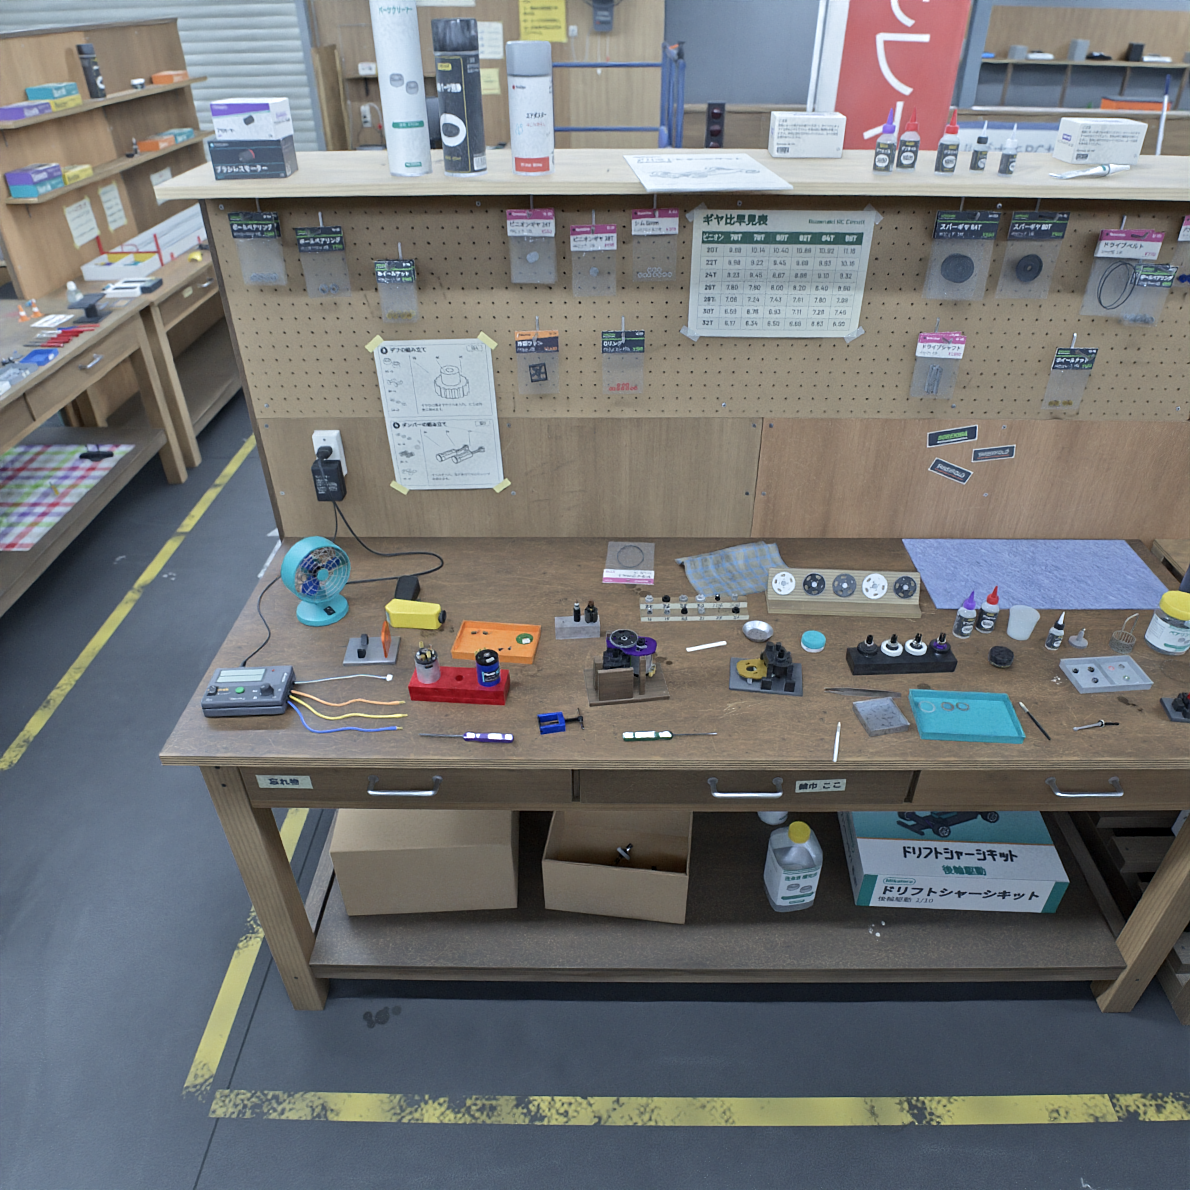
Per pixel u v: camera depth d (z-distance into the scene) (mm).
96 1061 1659
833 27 2759
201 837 2108
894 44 2782
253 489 3554
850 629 1529
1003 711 1353
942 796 1366
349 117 6033
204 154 4706
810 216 1425
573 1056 1675
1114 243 1404
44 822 2142
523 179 1299
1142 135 1412
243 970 1820
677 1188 1485
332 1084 1630
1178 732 1314
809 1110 1589
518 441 1665
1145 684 1388
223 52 5762
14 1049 1675
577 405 1622
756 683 1404
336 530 1733
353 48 5791
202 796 2215
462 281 1494
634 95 5943
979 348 1550
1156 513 1738
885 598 1574
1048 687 1401
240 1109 1590
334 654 1477
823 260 1466
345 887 1695
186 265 3689
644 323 1533
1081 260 1460
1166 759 1269
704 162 1400
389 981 1803
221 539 3237
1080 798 1367
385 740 1310
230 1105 1595
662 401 1616
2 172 3116
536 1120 1578
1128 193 1283
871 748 1293
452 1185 1489
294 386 1605
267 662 1460
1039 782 1346
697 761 1278
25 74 3224
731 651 1480
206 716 1345
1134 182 1305
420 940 1703
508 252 1466
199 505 3448
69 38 3486
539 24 5704
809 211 1421
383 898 1721
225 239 1456
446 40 1217
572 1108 1595
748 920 1738
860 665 1415
